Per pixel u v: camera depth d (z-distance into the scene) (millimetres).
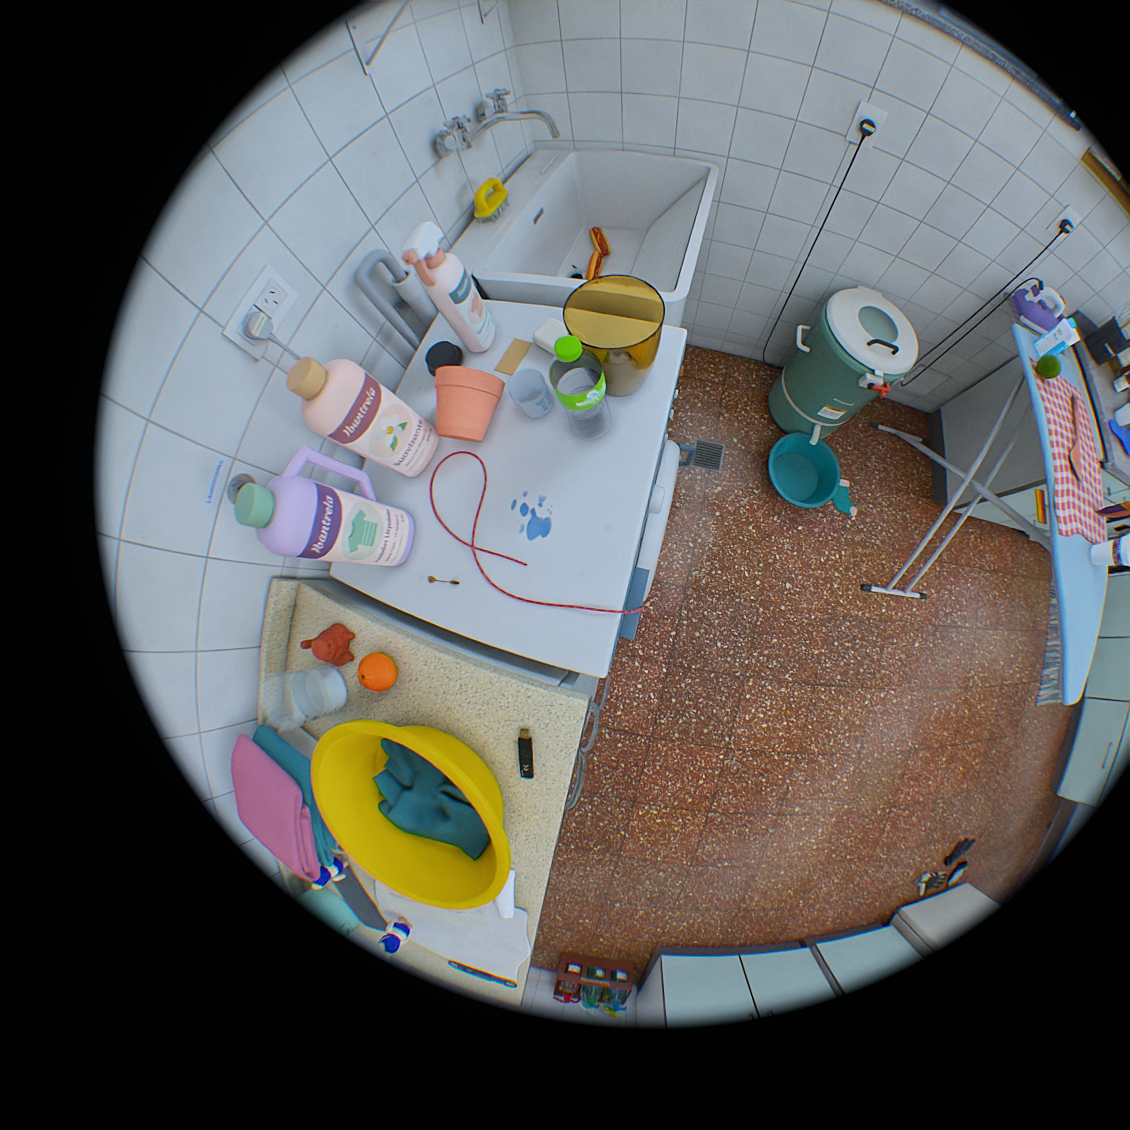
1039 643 1187
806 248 941
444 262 399
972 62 236
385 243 461
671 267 675
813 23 325
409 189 454
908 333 903
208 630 242
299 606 401
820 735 1112
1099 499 527
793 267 1029
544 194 708
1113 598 1006
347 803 261
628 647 1208
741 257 1049
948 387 1312
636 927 803
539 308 601
